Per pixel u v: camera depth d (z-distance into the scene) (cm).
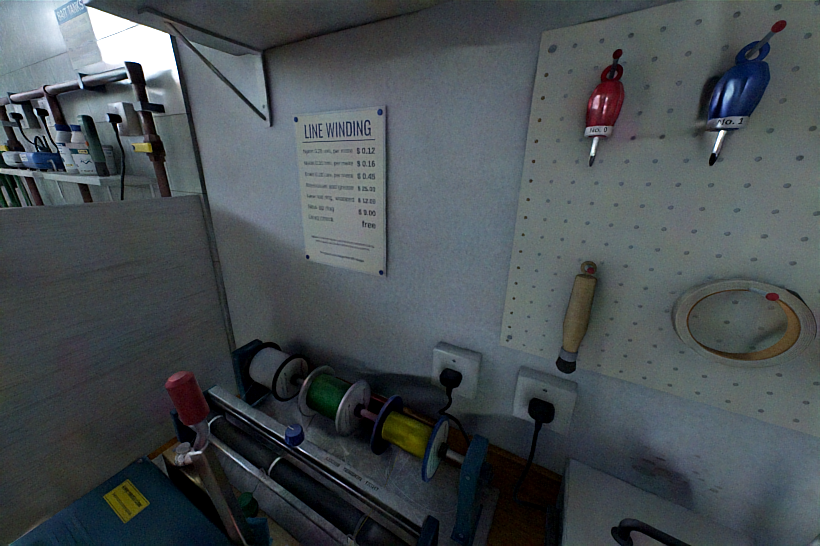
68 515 47.1
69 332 68.6
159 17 47.7
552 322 46.2
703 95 32.3
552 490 54.2
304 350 83.5
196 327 91.8
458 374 55.1
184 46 74.0
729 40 30.6
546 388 48.2
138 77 78.1
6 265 59.9
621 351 42.5
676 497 46.2
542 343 47.8
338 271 68.7
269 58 62.1
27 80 122.9
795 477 38.9
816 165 30.1
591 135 35.0
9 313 61.3
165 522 45.7
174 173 89.8
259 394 78.0
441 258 54.9
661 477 46.5
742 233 33.6
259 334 93.1
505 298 48.9
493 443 60.2
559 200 41.3
